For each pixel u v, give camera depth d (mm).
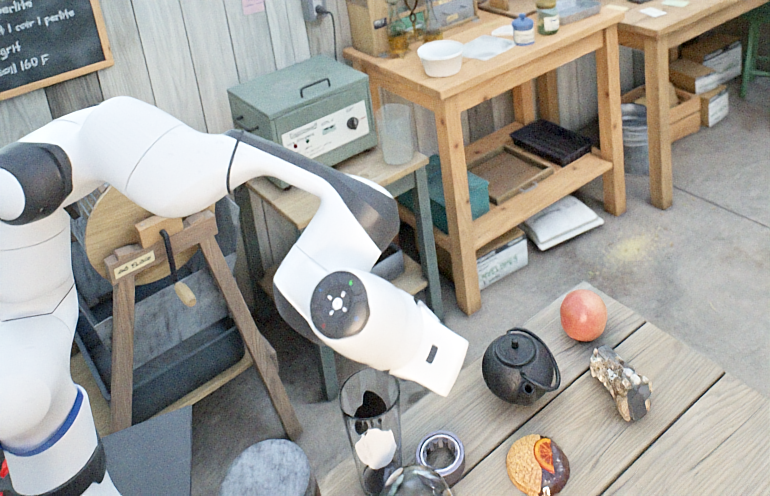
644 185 3287
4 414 1063
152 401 2051
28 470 1176
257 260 2680
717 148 3511
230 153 978
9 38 2159
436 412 1262
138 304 1959
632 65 3975
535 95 3558
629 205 3163
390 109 3041
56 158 981
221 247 2177
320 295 858
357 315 840
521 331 1321
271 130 2278
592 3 2906
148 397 2039
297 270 920
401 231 3158
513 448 1175
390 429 1101
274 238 2814
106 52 2312
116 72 2358
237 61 2595
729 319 2545
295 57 2730
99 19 2283
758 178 3264
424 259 2560
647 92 2998
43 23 2202
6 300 1106
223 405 2442
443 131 2468
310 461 2220
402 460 1192
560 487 1123
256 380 2515
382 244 951
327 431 2301
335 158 2438
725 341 2462
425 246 2533
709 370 1290
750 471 1130
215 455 2283
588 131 3770
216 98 2573
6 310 1171
